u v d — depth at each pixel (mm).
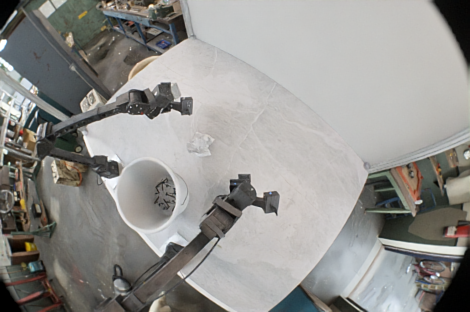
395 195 1142
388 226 1165
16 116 1445
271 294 604
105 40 2430
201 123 872
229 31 827
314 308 540
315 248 671
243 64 999
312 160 807
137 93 420
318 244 677
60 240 1212
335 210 724
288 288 610
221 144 837
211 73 977
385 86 382
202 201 758
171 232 713
